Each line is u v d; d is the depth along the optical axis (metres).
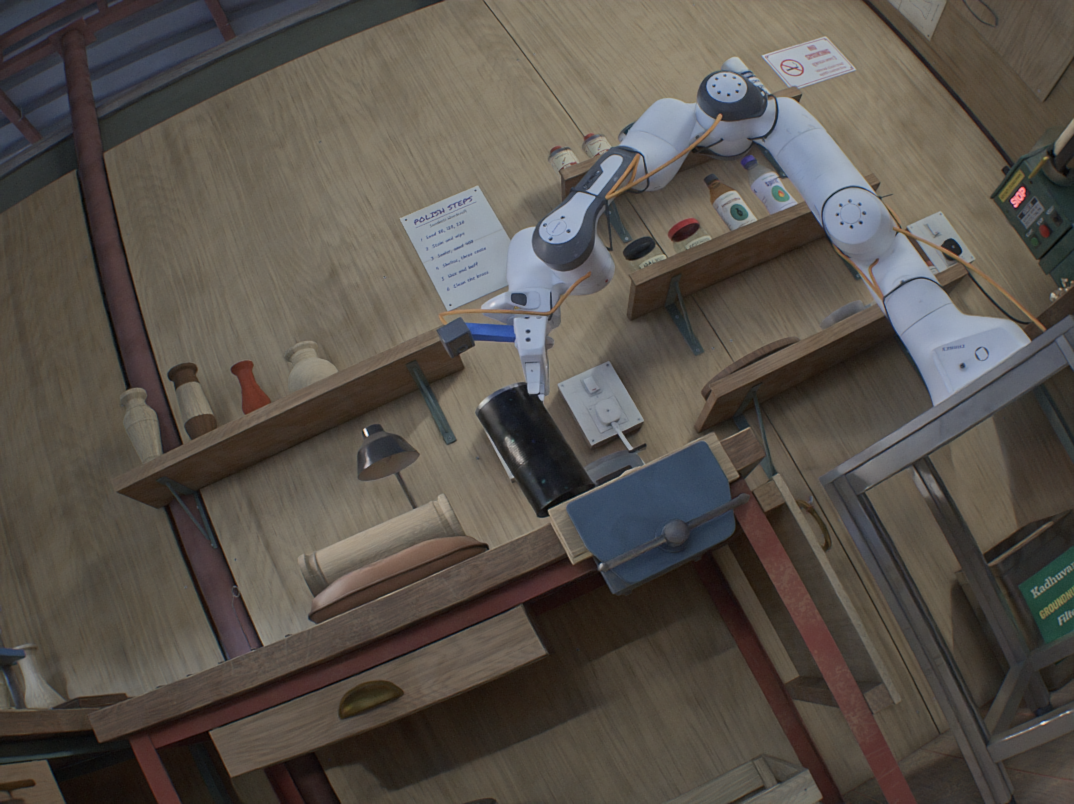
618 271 1.958
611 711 1.637
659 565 1.025
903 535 1.720
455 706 1.655
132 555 1.787
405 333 1.932
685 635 1.682
